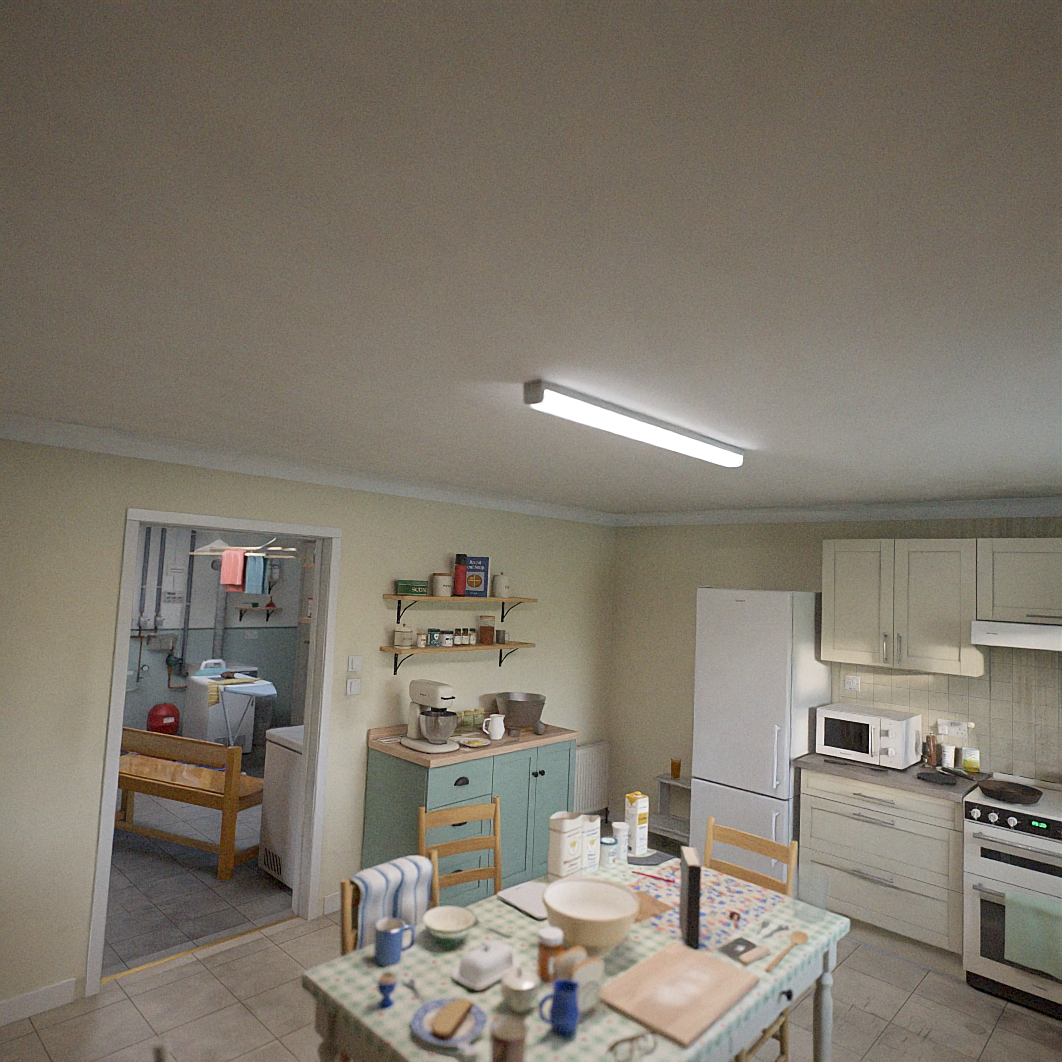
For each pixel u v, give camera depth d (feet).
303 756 12.725
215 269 4.398
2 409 8.900
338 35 2.431
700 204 3.396
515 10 2.290
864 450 8.965
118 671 10.152
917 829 11.663
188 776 15.022
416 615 14.059
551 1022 5.545
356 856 12.989
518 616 16.147
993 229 3.500
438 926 7.068
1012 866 10.644
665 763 17.180
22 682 9.365
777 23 2.293
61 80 2.725
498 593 15.091
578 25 2.339
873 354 5.390
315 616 12.766
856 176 3.110
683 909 7.174
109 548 10.133
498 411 7.785
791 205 3.368
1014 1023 10.195
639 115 2.773
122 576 10.208
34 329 5.718
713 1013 5.834
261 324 5.354
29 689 9.419
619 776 18.066
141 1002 9.748
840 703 14.176
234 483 11.456
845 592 13.614
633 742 17.861
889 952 11.986
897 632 12.900
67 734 9.725
